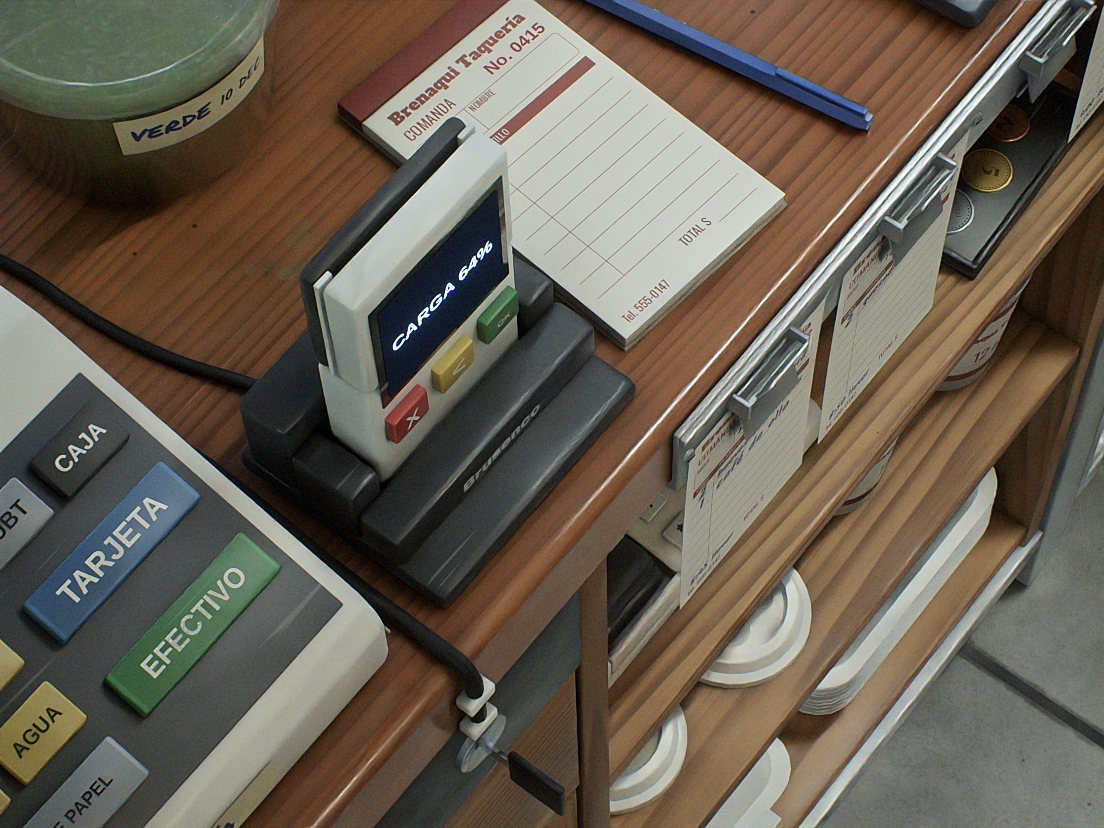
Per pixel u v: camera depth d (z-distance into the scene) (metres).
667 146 0.913
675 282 0.886
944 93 0.930
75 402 0.798
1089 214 1.443
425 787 0.910
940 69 0.934
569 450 0.852
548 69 0.929
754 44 0.941
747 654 1.439
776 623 1.452
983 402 1.530
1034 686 1.842
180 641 0.778
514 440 0.850
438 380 0.813
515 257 0.854
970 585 1.736
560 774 1.102
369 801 0.828
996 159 1.329
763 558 1.232
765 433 0.958
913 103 0.928
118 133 0.864
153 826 0.767
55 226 0.912
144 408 0.804
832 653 1.457
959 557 1.691
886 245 0.947
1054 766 1.814
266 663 0.788
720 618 1.218
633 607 1.189
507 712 0.941
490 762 0.959
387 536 0.819
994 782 1.809
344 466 0.819
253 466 0.854
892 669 1.709
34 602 0.772
